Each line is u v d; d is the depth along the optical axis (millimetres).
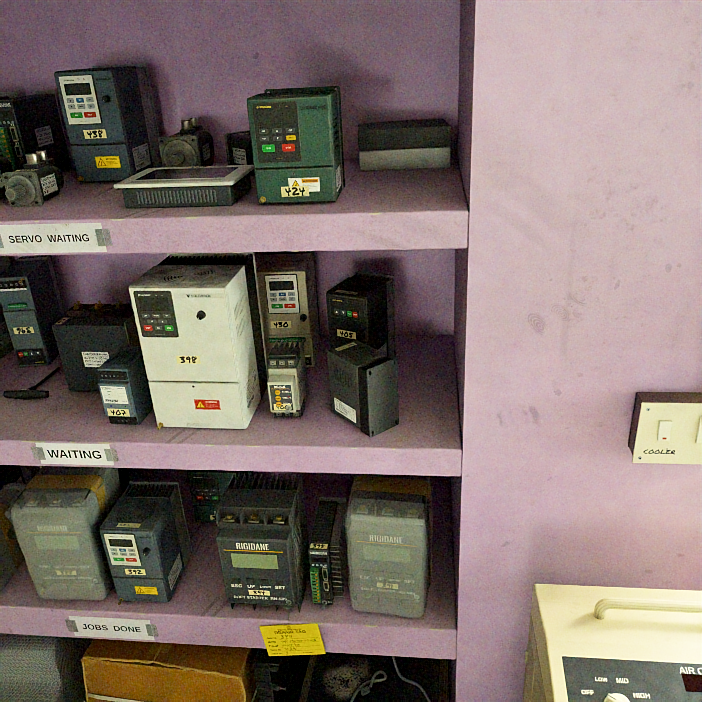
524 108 910
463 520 1234
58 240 1073
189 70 1412
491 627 1346
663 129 903
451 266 1538
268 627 1412
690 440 1056
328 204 1063
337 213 1008
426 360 1492
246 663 1594
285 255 1474
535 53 879
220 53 1390
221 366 1197
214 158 1488
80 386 1419
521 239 990
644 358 1052
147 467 1262
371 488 1366
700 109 887
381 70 1370
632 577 1249
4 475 1760
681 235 962
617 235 972
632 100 891
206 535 1663
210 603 1460
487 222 985
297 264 1413
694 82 874
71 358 1390
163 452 1242
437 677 1659
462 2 1214
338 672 1686
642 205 950
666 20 846
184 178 1100
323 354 1547
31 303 1495
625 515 1189
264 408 1334
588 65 879
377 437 1217
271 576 1356
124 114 1271
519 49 879
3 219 1083
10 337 1636
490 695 1434
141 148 1345
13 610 1485
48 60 1435
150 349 1201
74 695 1814
